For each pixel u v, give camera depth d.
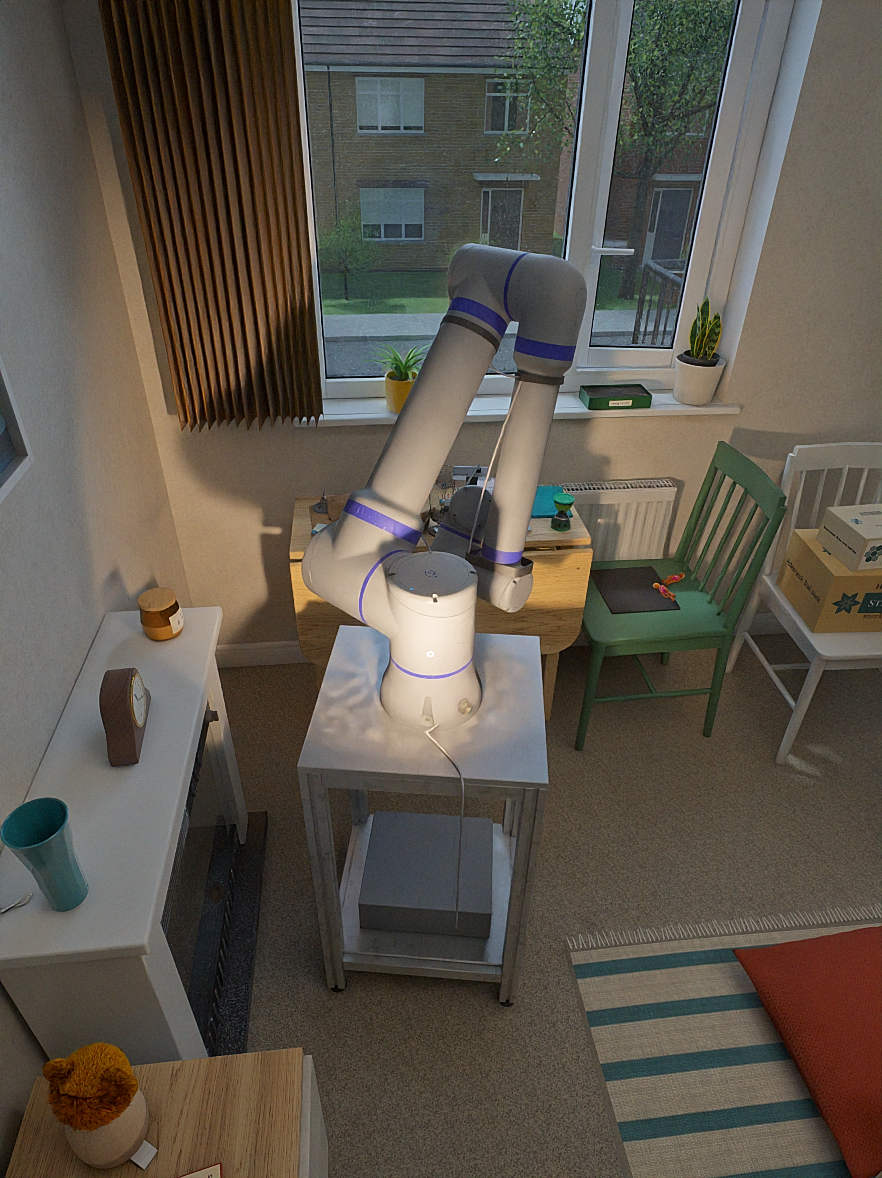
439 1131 1.497
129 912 1.070
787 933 1.854
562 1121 1.514
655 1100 1.545
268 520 2.368
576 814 2.152
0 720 1.175
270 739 2.384
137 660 1.534
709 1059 1.612
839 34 1.785
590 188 2.036
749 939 1.840
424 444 1.355
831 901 1.931
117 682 1.278
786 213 2.007
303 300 1.951
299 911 1.891
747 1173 1.443
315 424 2.161
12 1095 1.150
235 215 1.777
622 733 2.424
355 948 1.658
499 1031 1.657
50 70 1.522
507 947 1.556
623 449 2.362
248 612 2.564
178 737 1.356
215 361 2.003
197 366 2.013
